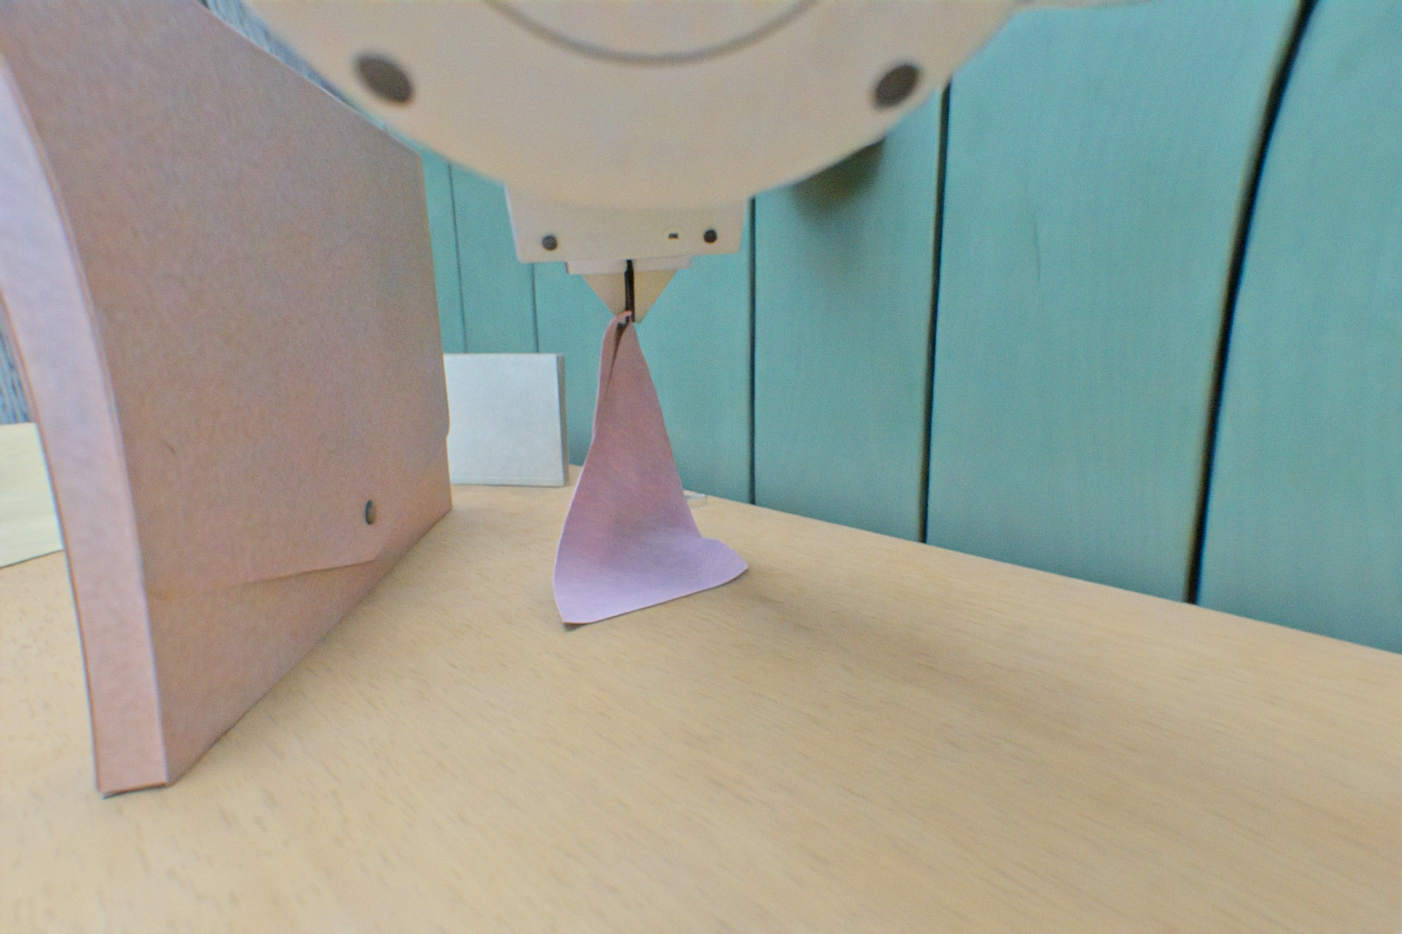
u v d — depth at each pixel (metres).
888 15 0.080
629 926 0.178
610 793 0.225
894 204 0.443
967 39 0.084
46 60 0.208
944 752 0.243
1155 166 0.352
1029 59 0.383
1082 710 0.267
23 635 0.357
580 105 0.085
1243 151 0.333
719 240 0.311
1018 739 0.250
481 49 0.079
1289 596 0.344
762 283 0.520
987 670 0.296
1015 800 0.220
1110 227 0.368
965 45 0.085
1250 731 0.258
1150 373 0.365
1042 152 0.384
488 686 0.290
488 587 0.392
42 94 0.205
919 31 0.082
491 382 0.595
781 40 0.081
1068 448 0.396
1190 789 0.227
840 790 0.225
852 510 0.496
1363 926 0.191
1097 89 0.364
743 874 0.193
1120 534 0.385
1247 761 0.242
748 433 0.553
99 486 0.218
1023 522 0.418
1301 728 0.261
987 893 0.187
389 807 0.222
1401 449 0.316
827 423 0.499
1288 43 0.329
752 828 0.210
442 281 0.835
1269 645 0.318
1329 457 0.328
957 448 0.438
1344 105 0.315
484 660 0.311
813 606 0.358
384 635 0.338
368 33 0.078
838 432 0.494
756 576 0.398
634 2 0.077
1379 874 0.206
